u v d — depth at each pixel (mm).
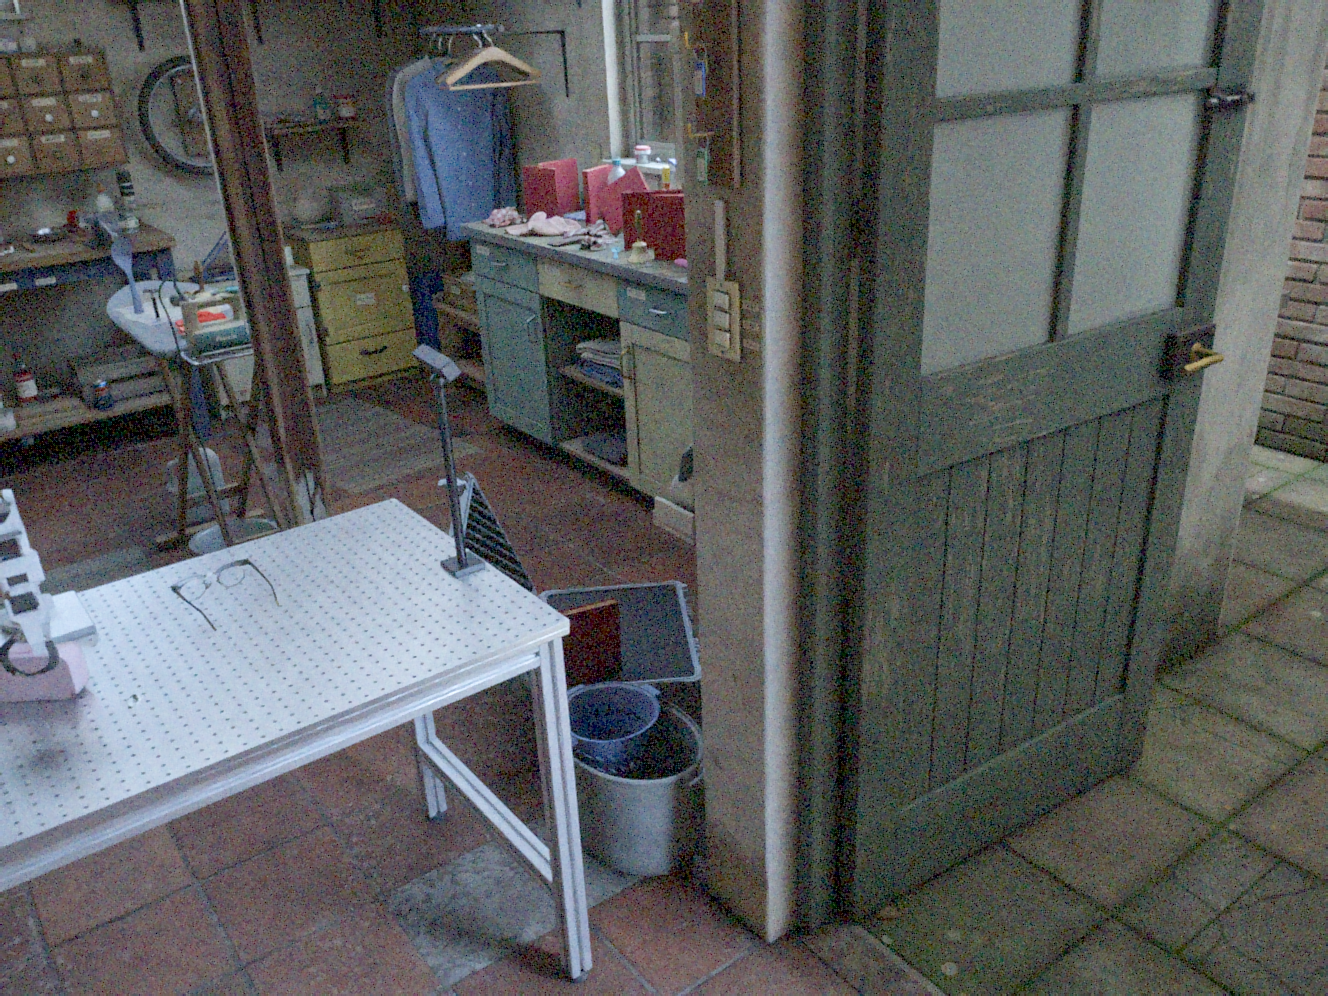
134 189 4998
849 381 1861
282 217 5424
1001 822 2355
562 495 4184
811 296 1662
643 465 3893
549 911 2258
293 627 1799
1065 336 1947
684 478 1983
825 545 1826
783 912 2154
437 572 1955
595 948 2163
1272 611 3199
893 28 1522
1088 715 2407
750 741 2002
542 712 1837
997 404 1902
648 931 2198
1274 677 2898
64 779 1459
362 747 2793
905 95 1571
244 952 2194
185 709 1597
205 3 2362
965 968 2081
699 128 1624
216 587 1939
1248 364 2702
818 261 1631
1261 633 3094
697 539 1957
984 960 2096
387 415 5100
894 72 1547
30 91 4499
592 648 2711
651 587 3169
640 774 2557
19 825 1379
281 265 2625
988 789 2285
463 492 2899
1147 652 2456
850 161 1614
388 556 2021
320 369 5339
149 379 4866
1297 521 3718
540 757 1897
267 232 2583
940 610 2026
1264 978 2029
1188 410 2229
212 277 5057
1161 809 2456
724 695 2030
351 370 5445
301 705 1593
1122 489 2217
